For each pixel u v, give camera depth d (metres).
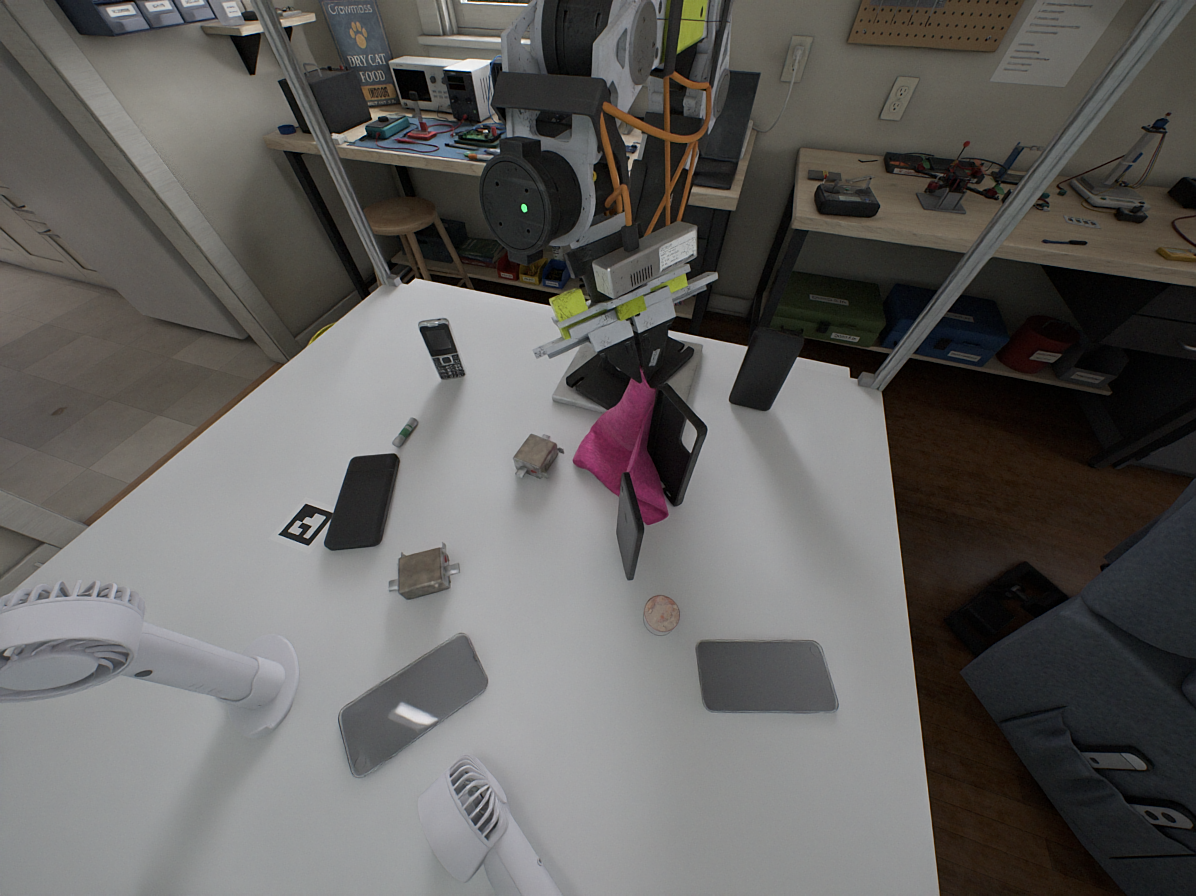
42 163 1.424
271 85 1.540
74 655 0.243
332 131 1.467
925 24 1.206
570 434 0.613
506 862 0.297
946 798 0.973
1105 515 1.440
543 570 0.485
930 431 1.676
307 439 0.606
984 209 1.216
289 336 1.843
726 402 0.655
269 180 1.617
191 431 1.665
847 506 0.539
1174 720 0.658
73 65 1.079
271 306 1.750
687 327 2.099
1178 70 1.153
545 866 0.333
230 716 0.391
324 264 1.934
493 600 0.464
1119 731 0.734
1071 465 1.573
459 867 0.289
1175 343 1.159
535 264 2.055
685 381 0.666
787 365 0.561
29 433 1.656
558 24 0.264
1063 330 1.528
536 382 0.682
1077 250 1.066
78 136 1.320
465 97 1.522
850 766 0.373
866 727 0.391
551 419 0.632
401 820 0.350
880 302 1.695
